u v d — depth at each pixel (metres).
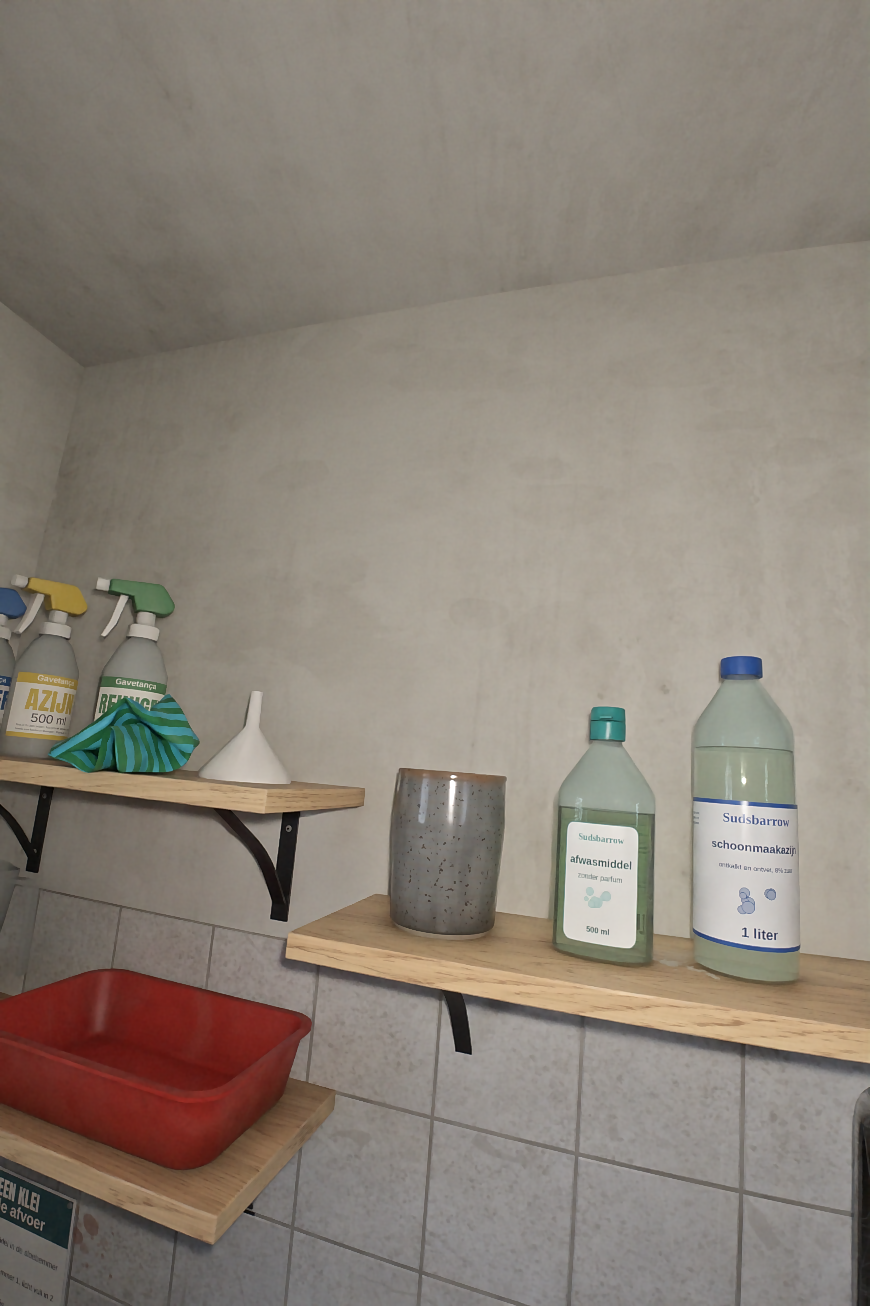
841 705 0.586
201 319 0.908
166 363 0.981
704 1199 0.525
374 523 0.792
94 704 0.867
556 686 0.674
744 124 0.569
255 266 0.799
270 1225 0.631
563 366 0.760
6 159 0.660
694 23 0.491
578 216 0.689
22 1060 0.541
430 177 0.657
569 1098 0.576
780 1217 0.505
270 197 0.695
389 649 0.745
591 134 0.595
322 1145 0.634
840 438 0.641
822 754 0.582
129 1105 0.501
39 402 0.963
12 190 0.700
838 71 0.513
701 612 0.645
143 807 0.803
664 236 0.704
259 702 0.655
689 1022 0.398
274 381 0.900
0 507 0.905
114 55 0.548
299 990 0.680
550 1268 0.548
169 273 0.820
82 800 0.836
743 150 0.594
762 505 0.650
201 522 0.881
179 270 0.814
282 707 0.772
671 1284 0.517
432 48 0.530
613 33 0.505
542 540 0.717
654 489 0.690
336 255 0.773
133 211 0.723
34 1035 0.638
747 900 0.462
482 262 0.767
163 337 0.954
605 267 0.757
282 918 0.706
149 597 0.725
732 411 0.683
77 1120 0.518
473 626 0.719
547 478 0.733
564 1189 0.560
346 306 0.861
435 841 0.522
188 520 0.890
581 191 0.658
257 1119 0.568
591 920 0.488
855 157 0.587
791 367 0.673
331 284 0.822
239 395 0.915
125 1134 0.502
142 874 0.781
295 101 0.585
